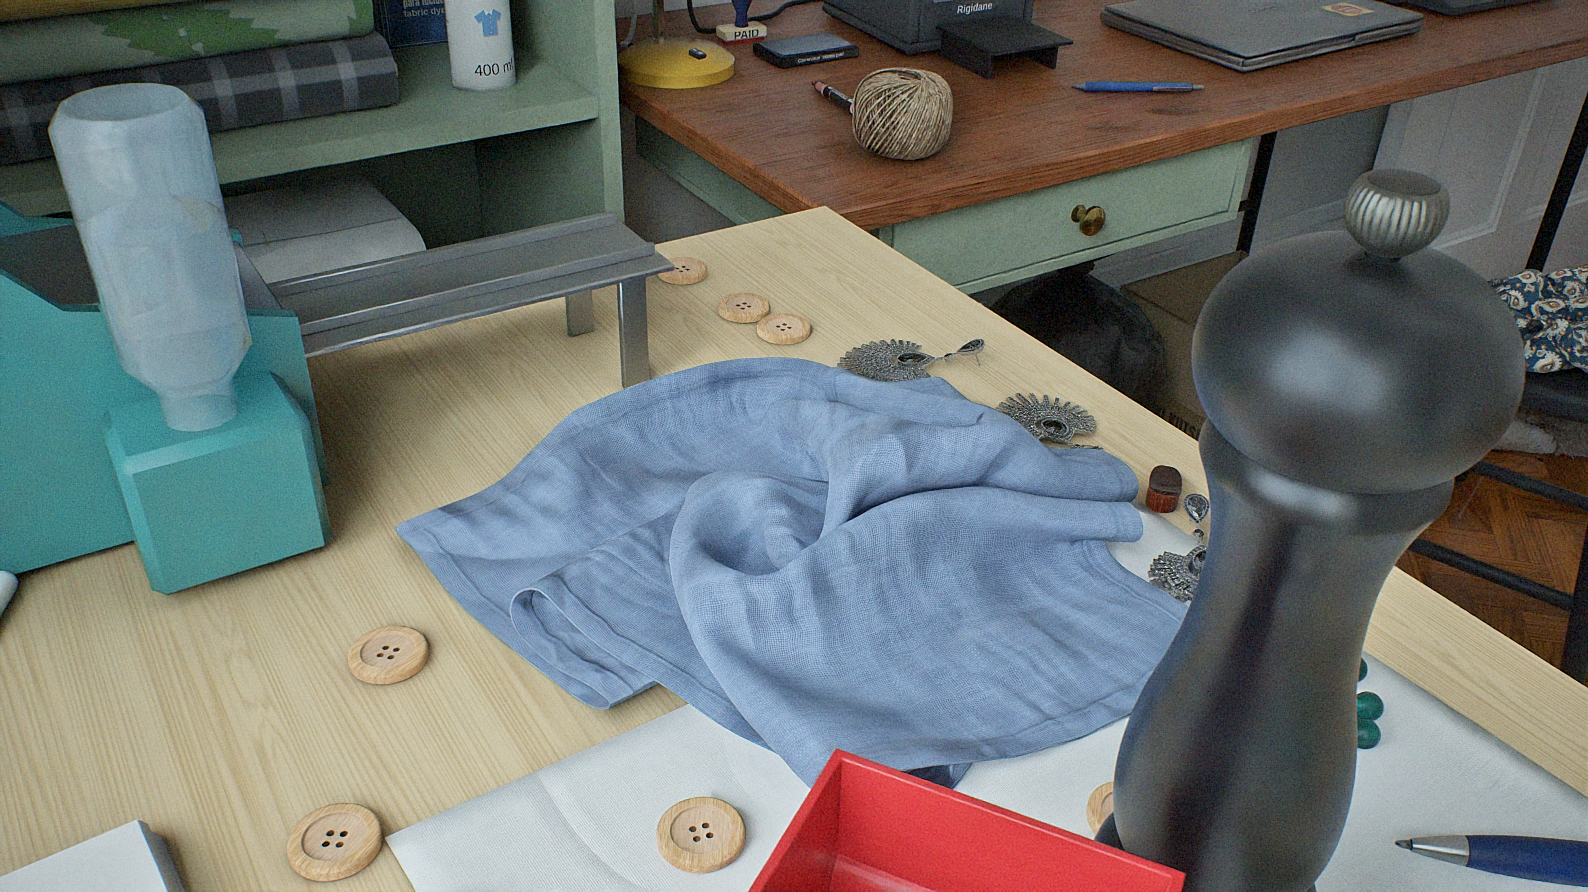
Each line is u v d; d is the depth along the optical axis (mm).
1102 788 394
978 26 1477
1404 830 389
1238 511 240
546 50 1302
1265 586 246
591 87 1237
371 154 1143
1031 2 1527
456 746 407
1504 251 2647
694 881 367
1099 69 1472
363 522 500
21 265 463
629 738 411
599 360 605
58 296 445
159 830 378
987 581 467
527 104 1209
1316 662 252
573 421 519
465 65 1221
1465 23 1668
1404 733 422
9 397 434
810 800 247
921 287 676
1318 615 246
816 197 1152
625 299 561
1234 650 257
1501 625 1875
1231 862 272
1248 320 223
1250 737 261
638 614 443
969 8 1489
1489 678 445
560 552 480
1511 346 217
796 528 468
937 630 444
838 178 1189
